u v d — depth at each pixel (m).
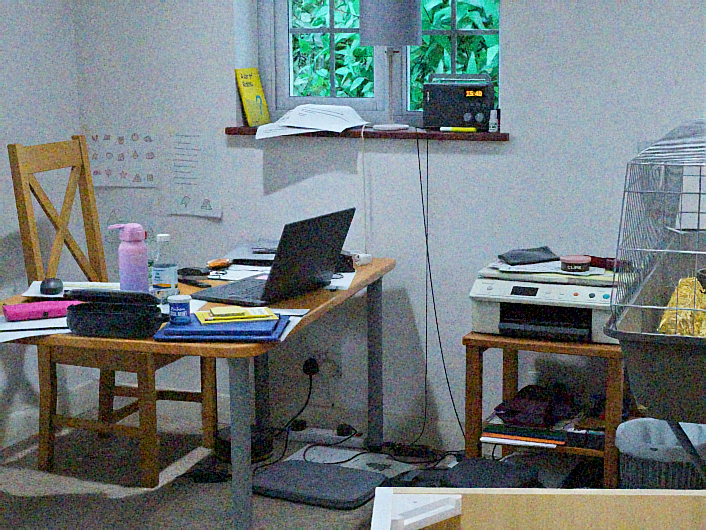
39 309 3.333
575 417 3.804
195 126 4.466
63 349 4.018
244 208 4.445
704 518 1.387
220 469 4.029
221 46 4.373
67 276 4.646
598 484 3.729
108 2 4.519
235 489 3.165
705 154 2.282
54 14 4.479
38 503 3.834
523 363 4.141
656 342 2.157
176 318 3.160
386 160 4.207
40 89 4.434
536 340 3.634
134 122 4.560
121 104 4.569
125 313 3.124
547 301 3.600
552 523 1.398
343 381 4.408
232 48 4.358
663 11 3.782
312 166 4.316
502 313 3.705
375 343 4.199
